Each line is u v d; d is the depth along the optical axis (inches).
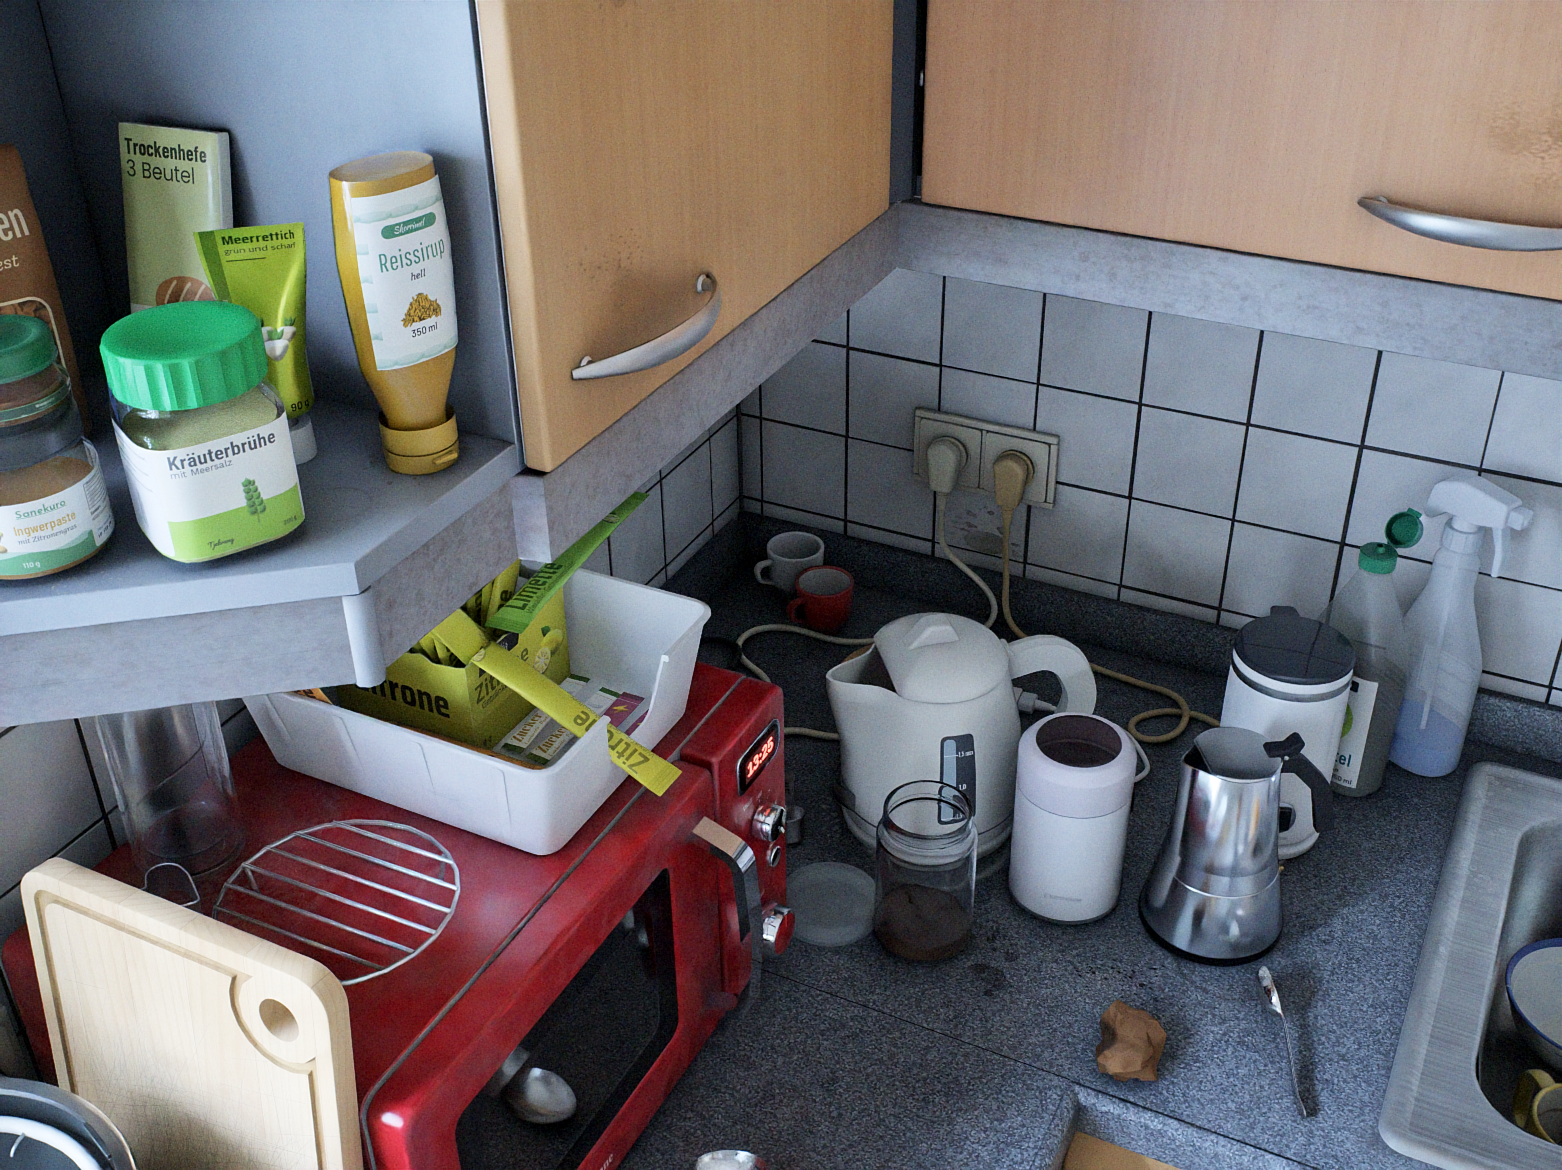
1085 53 44.64
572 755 40.19
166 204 35.03
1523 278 42.37
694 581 70.28
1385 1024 50.61
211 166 34.36
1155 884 53.43
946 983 52.28
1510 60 40.08
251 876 40.64
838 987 52.20
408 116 32.18
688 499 69.25
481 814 41.95
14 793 40.42
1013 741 55.96
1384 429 59.02
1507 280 42.57
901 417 67.94
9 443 29.11
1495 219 41.99
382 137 32.73
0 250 32.49
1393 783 60.25
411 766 42.03
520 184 31.87
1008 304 63.28
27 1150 35.32
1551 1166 46.00
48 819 41.60
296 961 34.12
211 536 30.48
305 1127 35.53
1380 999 51.47
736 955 50.13
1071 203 46.87
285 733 43.84
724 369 41.70
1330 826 52.75
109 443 35.32
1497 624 60.61
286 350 33.07
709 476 70.53
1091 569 67.37
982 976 52.52
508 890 41.07
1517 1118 53.71
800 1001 51.73
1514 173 41.27
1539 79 40.00
